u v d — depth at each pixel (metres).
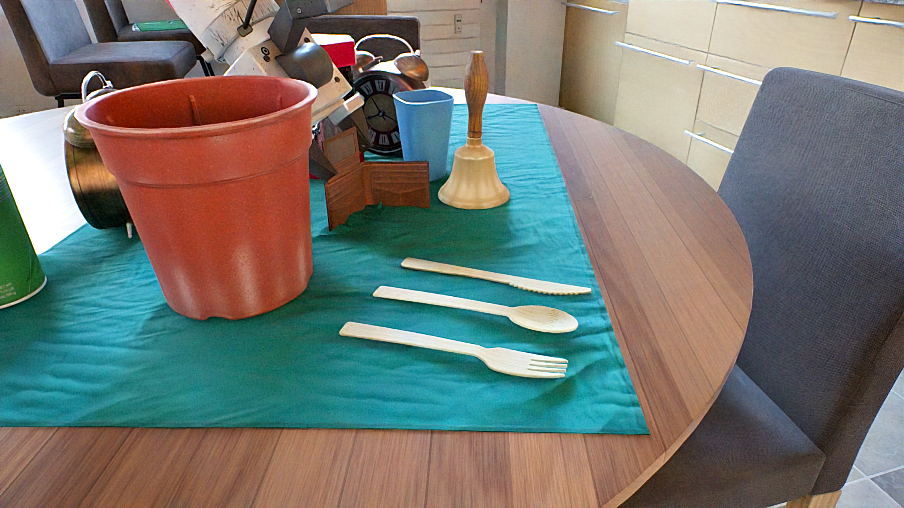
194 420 0.365
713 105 2.298
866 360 0.679
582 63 3.211
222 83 0.500
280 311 0.470
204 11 0.508
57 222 0.623
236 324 0.455
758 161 0.859
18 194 0.692
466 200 0.644
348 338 0.438
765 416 0.779
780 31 1.950
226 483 0.324
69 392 0.388
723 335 0.442
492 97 1.103
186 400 0.381
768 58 2.013
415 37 1.415
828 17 1.713
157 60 1.861
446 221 0.620
